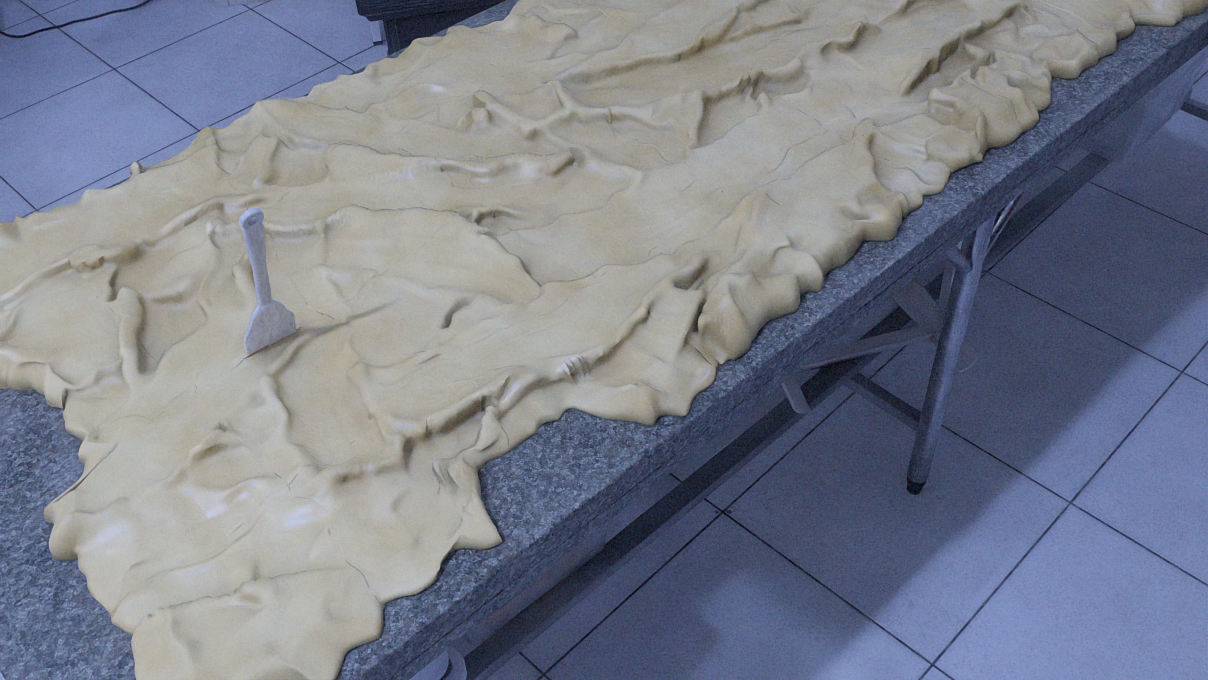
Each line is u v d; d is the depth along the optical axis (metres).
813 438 2.247
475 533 1.062
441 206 1.393
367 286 1.297
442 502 1.094
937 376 1.919
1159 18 1.694
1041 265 2.588
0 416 1.203
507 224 1.374
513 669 1.910
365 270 1.311
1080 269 2.576
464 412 1.154
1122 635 1.928
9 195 2.863
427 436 1.142
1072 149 1.574
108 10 3.512
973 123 1.474
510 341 1.222
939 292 2.226
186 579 1.043
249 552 1.058
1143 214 2.707
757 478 2.180
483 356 1.207
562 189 1.420
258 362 1.211
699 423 1.194
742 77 1.549
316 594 1.014
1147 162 2.849
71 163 2.953
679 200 1.403
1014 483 2.158
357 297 1.287
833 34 1.661
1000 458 2.201
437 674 1.512
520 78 1.593
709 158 1.455
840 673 1.891
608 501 1.139
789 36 1.678
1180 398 2.298
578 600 1.776
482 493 1.117
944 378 1.915
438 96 1.568
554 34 1.664
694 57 1.642
